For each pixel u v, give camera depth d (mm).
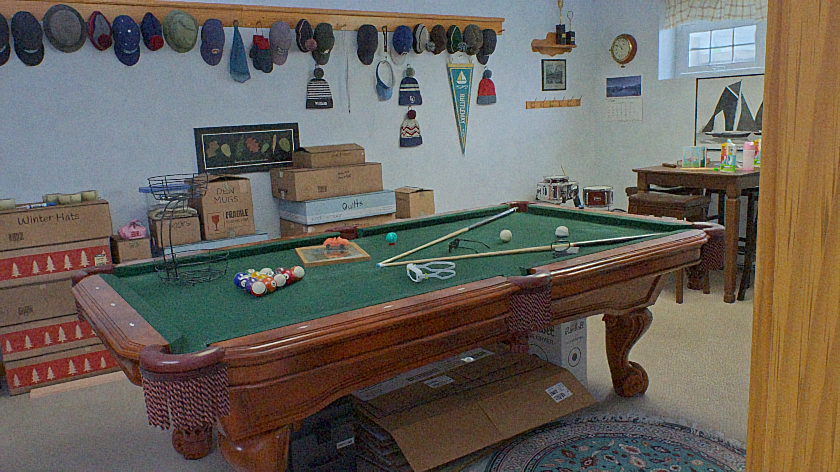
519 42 5718
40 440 2990
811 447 252
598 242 2895
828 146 232
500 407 2725
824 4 227
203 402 1667
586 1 6121
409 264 2517
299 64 4598
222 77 4307
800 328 249
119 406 3310
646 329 3046
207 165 4311
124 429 3059
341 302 2222
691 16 5429
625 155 6142
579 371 3206
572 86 6154
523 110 5843
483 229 3417
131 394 3449
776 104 250
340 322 1877
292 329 1836
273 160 4565
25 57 3652
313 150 4383
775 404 261
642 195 4732
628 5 5887
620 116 6119
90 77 3872
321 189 4320
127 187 4061
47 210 3458
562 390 2885
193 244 3947
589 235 3136
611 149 6263
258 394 1967
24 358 3501
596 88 6305
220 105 4322
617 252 2578
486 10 5471
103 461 2777
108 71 3922
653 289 3042
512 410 2726
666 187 5143
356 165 4449
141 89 4037
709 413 2946
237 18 4296
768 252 260
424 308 2015
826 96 230
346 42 4782
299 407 2086
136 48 3907
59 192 3854
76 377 3644
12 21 3554
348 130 4880
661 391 3190
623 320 3017
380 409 2660
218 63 4266
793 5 235
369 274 2586
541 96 5946
